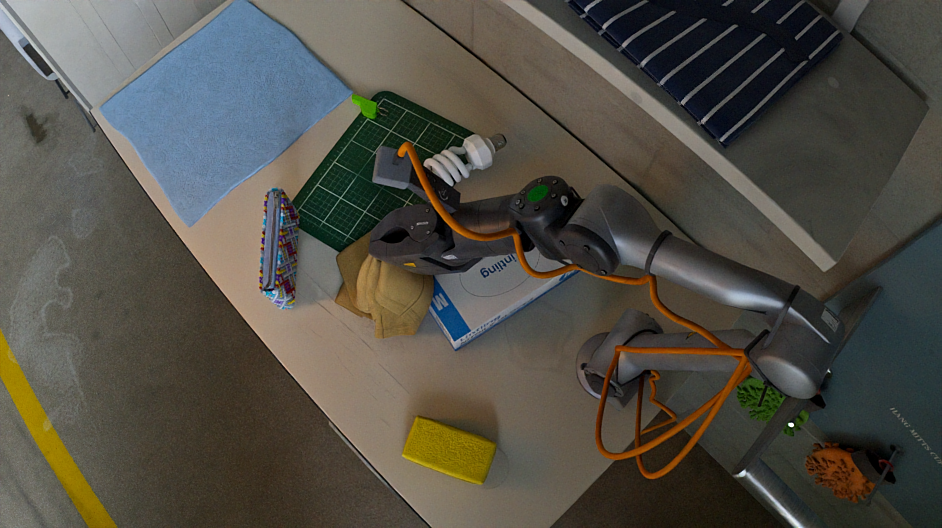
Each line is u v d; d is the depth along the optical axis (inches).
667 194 40.37
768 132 18.77
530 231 26.36
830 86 19.49
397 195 42.26
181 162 43.37
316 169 42.99
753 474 26.58
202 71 46.11
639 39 19.13
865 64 19.92
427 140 43.68
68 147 83.49
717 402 22.84
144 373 72.12
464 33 45.54
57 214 79.67
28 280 76.26
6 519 64.93
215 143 43.85
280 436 69.82
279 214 37.89
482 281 37.67
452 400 37.85
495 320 37.88
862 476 37.76
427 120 44.23
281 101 44.97
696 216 39.44
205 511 66.62
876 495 43.04
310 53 46.36
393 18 47.71
